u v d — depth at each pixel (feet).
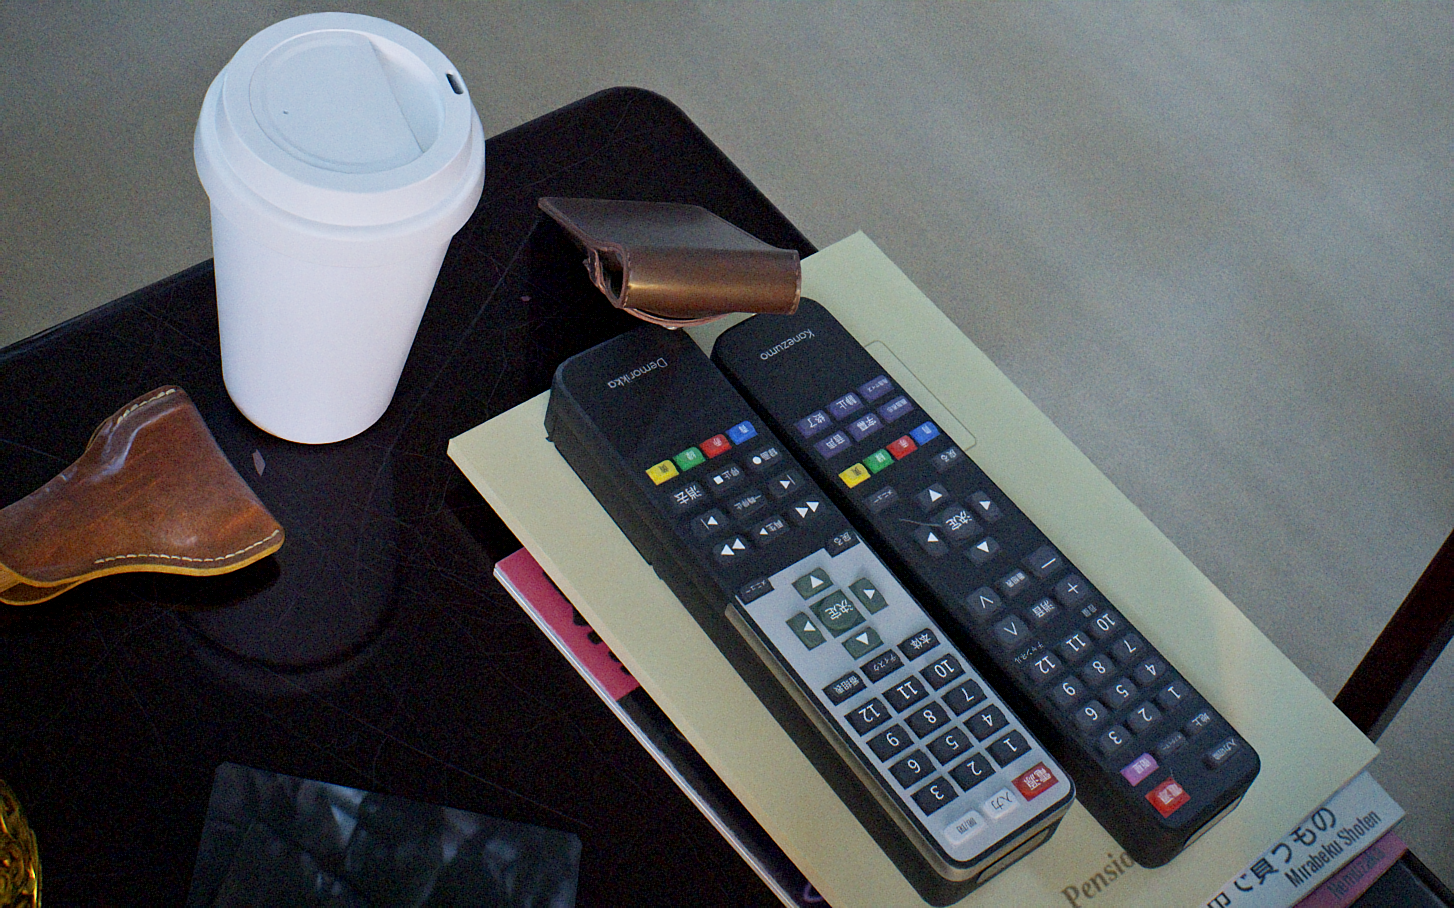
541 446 2.727
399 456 2.744
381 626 2.576
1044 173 6.232
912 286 3.037
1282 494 5.625
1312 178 6.454
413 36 2.620
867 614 2.551
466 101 2.568
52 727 2.392
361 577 2.615
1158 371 5.822
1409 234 6.381
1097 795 2.504
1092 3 6.771
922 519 2.672
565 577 2.606
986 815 2.403
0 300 5.174
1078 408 5.679
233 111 2.479
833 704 2.459
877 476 2.702
